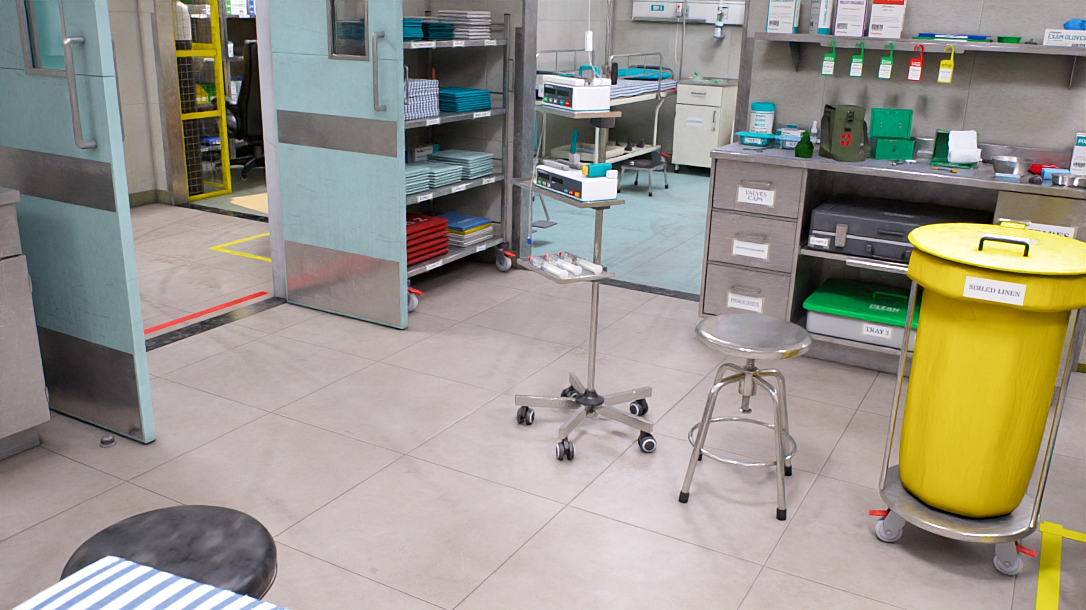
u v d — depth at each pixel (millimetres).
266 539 1633
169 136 6333
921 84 3919
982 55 3776
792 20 3944
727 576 2416
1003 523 2408
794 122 4223
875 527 2594
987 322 2233
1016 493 2385
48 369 3181
